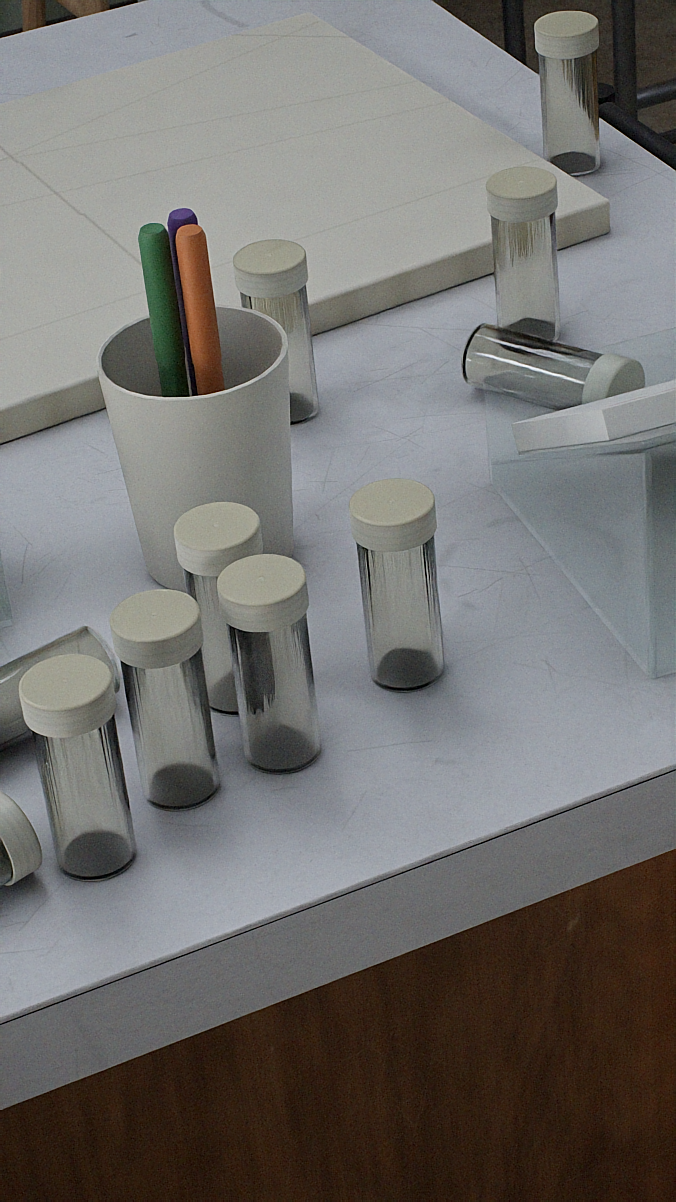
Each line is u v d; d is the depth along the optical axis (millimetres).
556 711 970
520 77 1430
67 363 1178
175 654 902
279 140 1349
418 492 957
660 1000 1341
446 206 1272
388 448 1130
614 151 1346
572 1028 1322
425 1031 1278
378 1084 1282
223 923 891
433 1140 1319
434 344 1200
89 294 1230
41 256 1266
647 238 1266
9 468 1144
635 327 1196
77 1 3269
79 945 888
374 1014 1257
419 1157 1321
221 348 1055
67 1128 1208
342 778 949
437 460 1119
